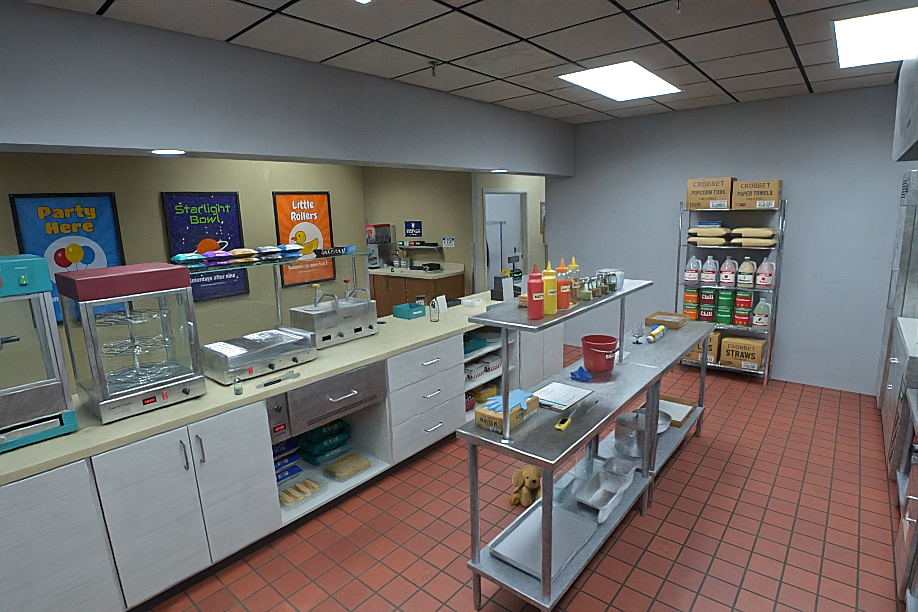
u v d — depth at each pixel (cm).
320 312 310.3
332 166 511.2
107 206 358.1
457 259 725.1
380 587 228.7
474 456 197.7
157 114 235.7
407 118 364.9
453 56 300.7
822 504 275.4
